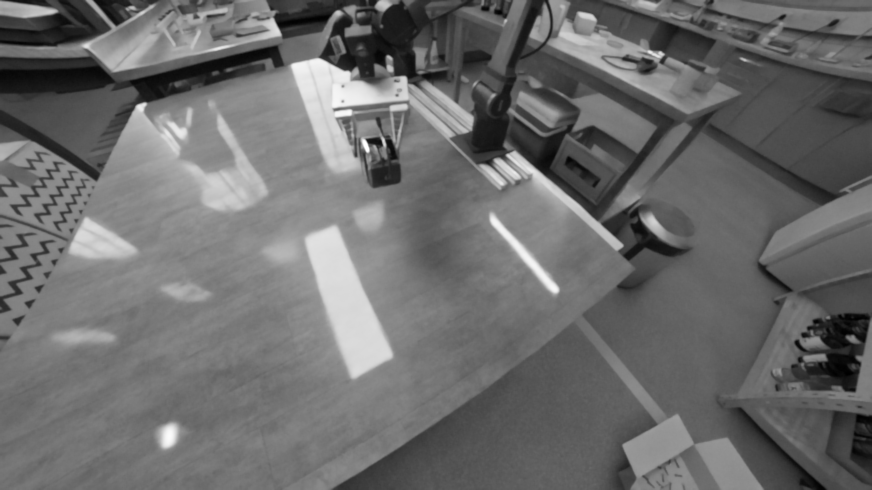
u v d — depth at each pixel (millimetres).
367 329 381
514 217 536
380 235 489
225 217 495
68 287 375
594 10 2929
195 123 717
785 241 1354
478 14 1346
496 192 579
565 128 1513
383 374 345
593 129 1516
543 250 488
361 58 333
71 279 384
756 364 996
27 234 446
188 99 822
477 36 1498
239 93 845
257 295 400
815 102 1734
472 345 376
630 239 1146
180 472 252
